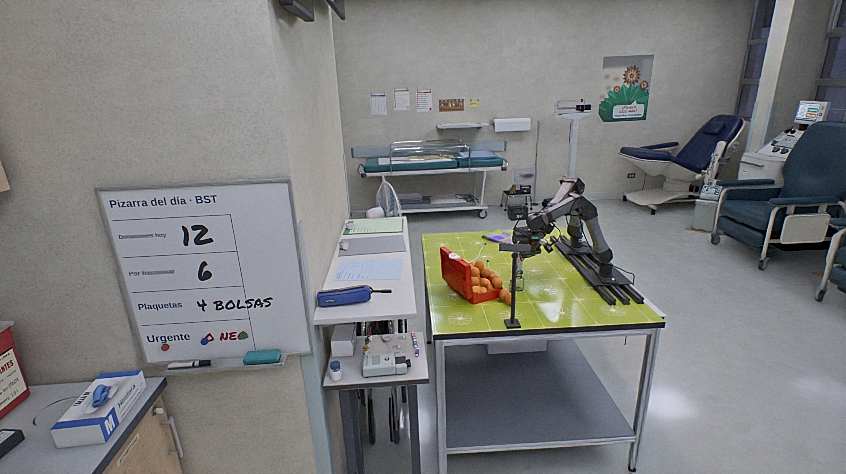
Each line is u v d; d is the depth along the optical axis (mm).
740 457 2169
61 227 1329
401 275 1826
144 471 1379
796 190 4341
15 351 1363
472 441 2029
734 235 4385
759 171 4802
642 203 5939
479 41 5821
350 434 1696
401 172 5610
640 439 2045
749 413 2442
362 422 2478
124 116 1240
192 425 1592
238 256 1382
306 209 1525
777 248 4622
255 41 1201
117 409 1276
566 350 2668
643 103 6230
